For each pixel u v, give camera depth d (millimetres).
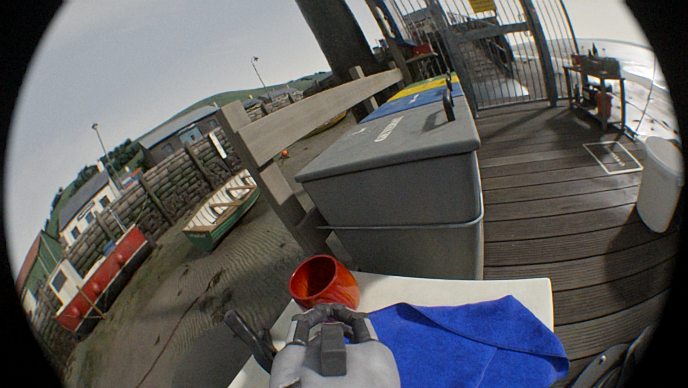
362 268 603
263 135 450
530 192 896
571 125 1070
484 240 850
